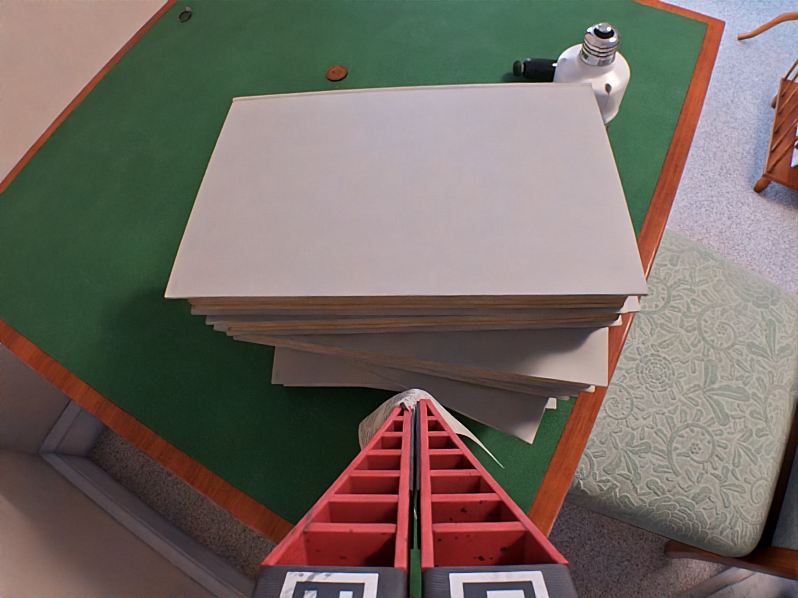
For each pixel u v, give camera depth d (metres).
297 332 0.282
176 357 0.445
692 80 0.511
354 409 0.409
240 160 0.277
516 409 0.310
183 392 0.431
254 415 0.416
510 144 0.265
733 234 1.175
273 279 0.233
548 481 0.371
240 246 0.244
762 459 0.531
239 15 0.635
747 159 1.257
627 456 0.548
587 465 0.558
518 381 0.286
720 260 0.641
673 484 0.533
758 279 0.626
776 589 0.693
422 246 0.234
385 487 0.126
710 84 1.371
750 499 0.520
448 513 0.115
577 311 0.239
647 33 0.544
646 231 0.445
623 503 0.553
